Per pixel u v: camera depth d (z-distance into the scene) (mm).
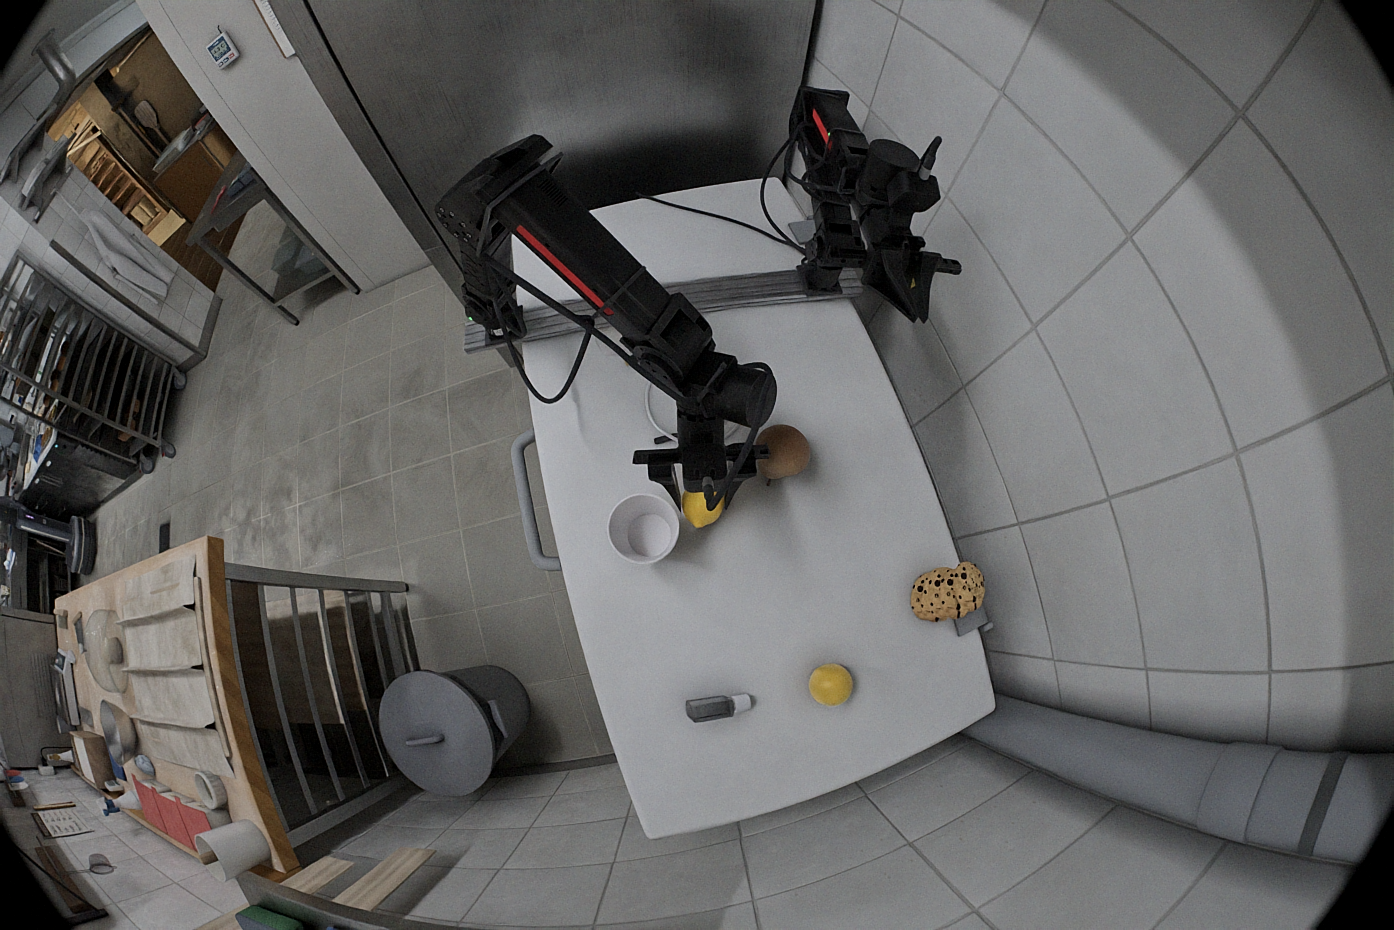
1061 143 310
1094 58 205
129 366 1163
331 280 1863
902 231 422
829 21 571
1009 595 632
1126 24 143
